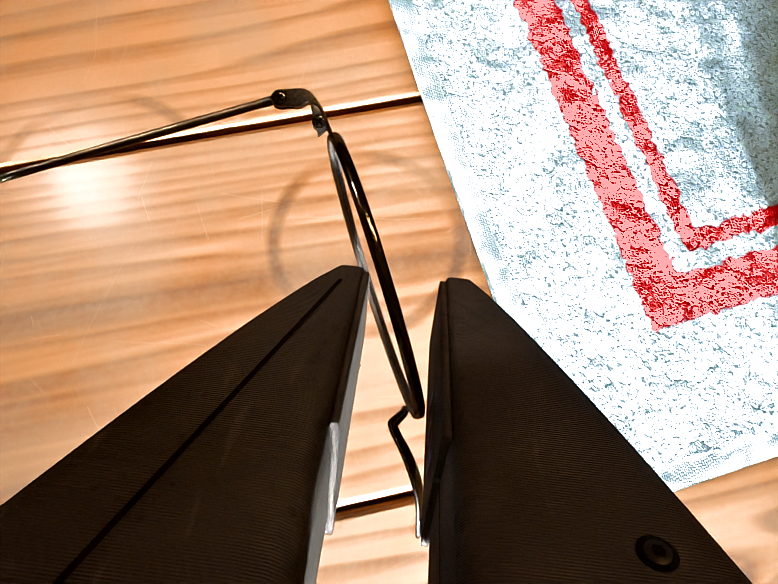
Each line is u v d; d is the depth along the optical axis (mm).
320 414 77
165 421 72
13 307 215
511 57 244
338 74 245
